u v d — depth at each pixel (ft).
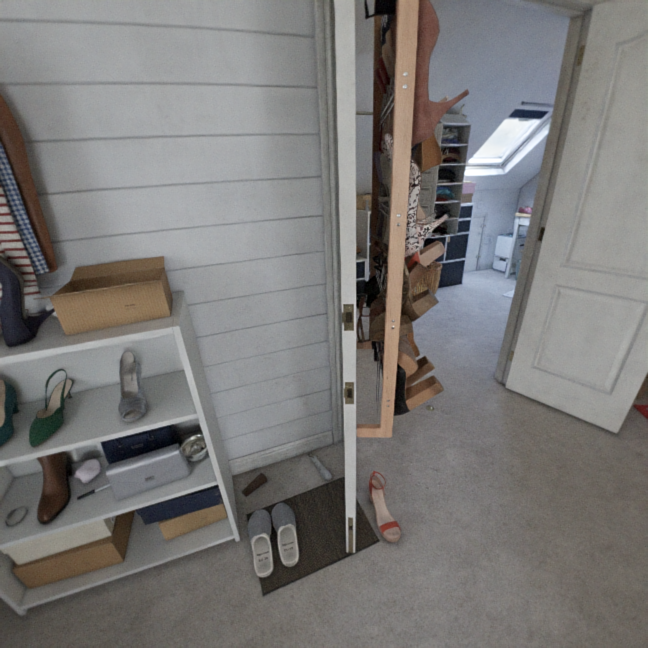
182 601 3.557
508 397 6.595
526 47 7.317
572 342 5.578
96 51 2.675
